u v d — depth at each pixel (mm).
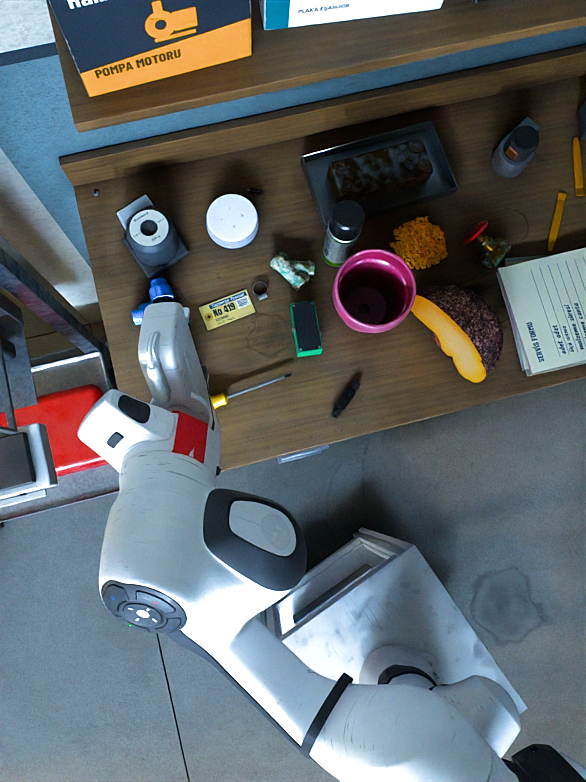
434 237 1184
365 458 2000
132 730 1838
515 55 1175
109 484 1665
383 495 1982
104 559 488
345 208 1019
